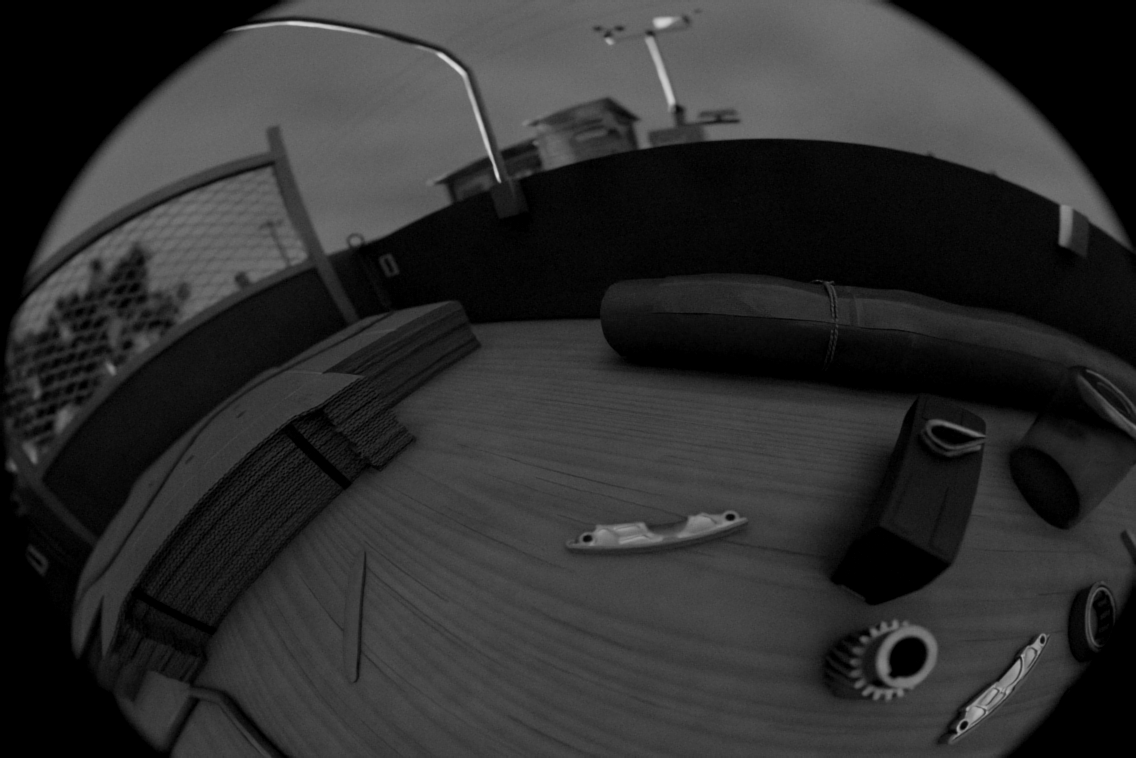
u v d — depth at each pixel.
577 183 0.371
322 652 0.137
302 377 0.335
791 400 0.276
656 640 0.137
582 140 1.179
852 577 0.123
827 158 0.208
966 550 0.110
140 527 0.128
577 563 0.188
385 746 0.082
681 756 0.076
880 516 0.107
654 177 0.326
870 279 0.294
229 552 0.172
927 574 0.084
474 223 0.489
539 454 0.282
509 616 0.163
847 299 0.227
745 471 0.222
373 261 0.674
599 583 0.174
